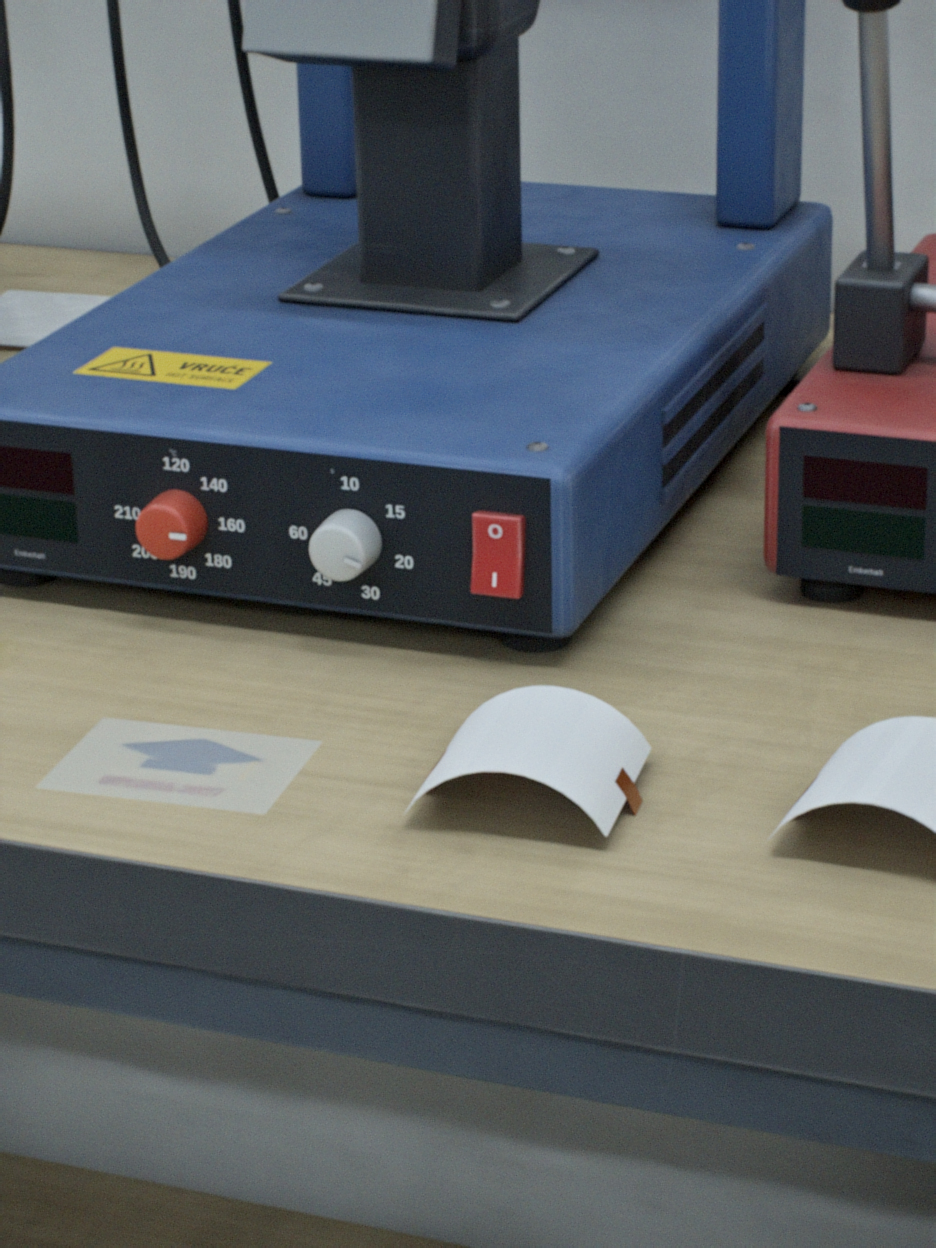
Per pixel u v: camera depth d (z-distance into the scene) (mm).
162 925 983
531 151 1587
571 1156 1834
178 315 1279
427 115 1264
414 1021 1008
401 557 1119
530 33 1562
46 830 1001
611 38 1546
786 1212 1791
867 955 908
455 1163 1869
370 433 1124
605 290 1301
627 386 1172
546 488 1086
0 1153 1895
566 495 1088
